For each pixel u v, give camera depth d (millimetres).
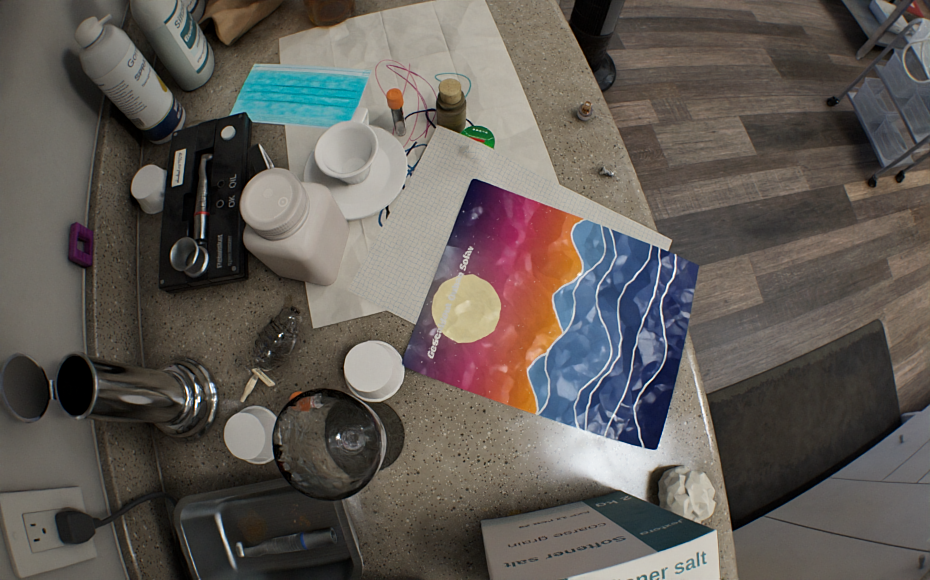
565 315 500
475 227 521
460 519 451
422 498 456
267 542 423
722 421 1340
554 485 460
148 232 520
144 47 554
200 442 463
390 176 527
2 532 202
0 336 266
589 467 464
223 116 559
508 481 461
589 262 513
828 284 1466
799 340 1416
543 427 474
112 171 469
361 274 508
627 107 1613
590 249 517
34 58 315
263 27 597
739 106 1639
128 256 490
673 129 1597
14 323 289
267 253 410
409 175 536
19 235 308
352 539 384
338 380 483
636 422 472
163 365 455
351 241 517
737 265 1476
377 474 461
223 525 439
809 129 1633
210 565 393
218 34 569
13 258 297
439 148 530
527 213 525
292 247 400
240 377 481
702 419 475
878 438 1312
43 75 337
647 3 1762
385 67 574
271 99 560
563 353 491
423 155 533
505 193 528
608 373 486
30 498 246
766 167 1574
